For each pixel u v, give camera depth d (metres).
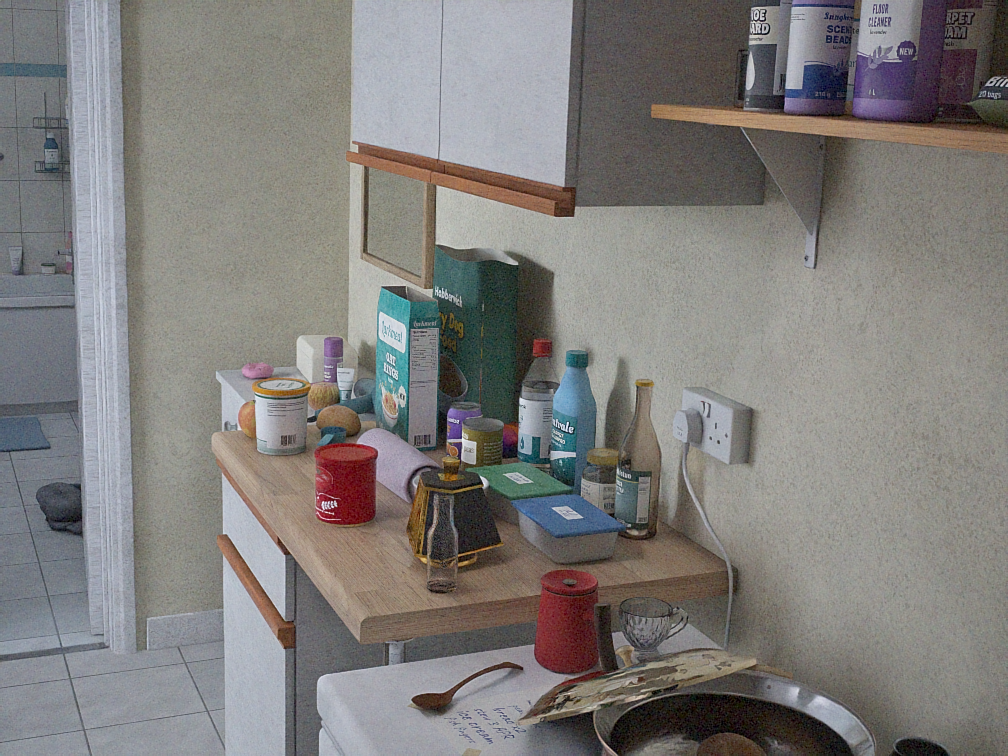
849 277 1.794
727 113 1.641
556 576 1.872
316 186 3.758
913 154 1.667
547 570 2.043
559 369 2.621
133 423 3.702
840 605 1.851
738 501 2.069
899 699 1.749
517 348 2.799
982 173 1.562
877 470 1.764
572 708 1.503
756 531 2.029
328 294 3.840
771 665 2.012
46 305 6.143
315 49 3.674
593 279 2.469
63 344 6.222
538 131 1.900
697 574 2.050
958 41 1.494
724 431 2.032
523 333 2.767
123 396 3.659
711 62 1.880
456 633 2.463
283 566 2.316
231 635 2.753
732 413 2.010
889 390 1.733
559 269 2.597
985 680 1.603
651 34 1.835
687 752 1.610
